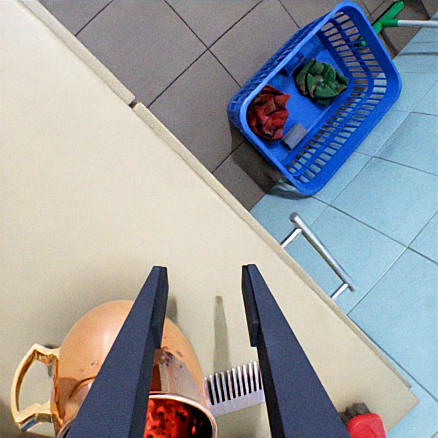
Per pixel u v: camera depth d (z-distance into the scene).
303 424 0.064
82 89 0.183
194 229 0.234
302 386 0.073
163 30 0.945
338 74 1.105
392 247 0.718
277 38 1.058
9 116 0.174
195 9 0.950
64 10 0.838
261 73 0.989
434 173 0.754
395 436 0.461
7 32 0.159
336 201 0.947
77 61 0.177
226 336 0.275
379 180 0.877
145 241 0.226
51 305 0.219
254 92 0.849
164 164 0.213
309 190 0.998
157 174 0.214
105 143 0.197
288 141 1.127
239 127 1.006
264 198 1.219
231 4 0.976
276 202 1.152
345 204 0.914
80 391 0.146
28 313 0.215
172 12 0.934
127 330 0.092
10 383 0.227
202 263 0.245
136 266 0.230
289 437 0.061
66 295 0.220
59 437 0.136
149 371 0.090
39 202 0.195
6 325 0.212
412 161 0.831
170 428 0.208
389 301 0.640
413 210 0.736
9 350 0.218
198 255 0.242
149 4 0.906
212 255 0.245
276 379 0.076
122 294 0.233
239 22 1.004
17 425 0.145
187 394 0.158
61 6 0.831
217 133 1.103
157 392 0.145
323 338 0.317
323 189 1.022
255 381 0.299
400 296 0.629
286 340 0.088
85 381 0.150
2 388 0.226
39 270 0.208
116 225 0.216
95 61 0.202
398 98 1.040
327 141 1.100
